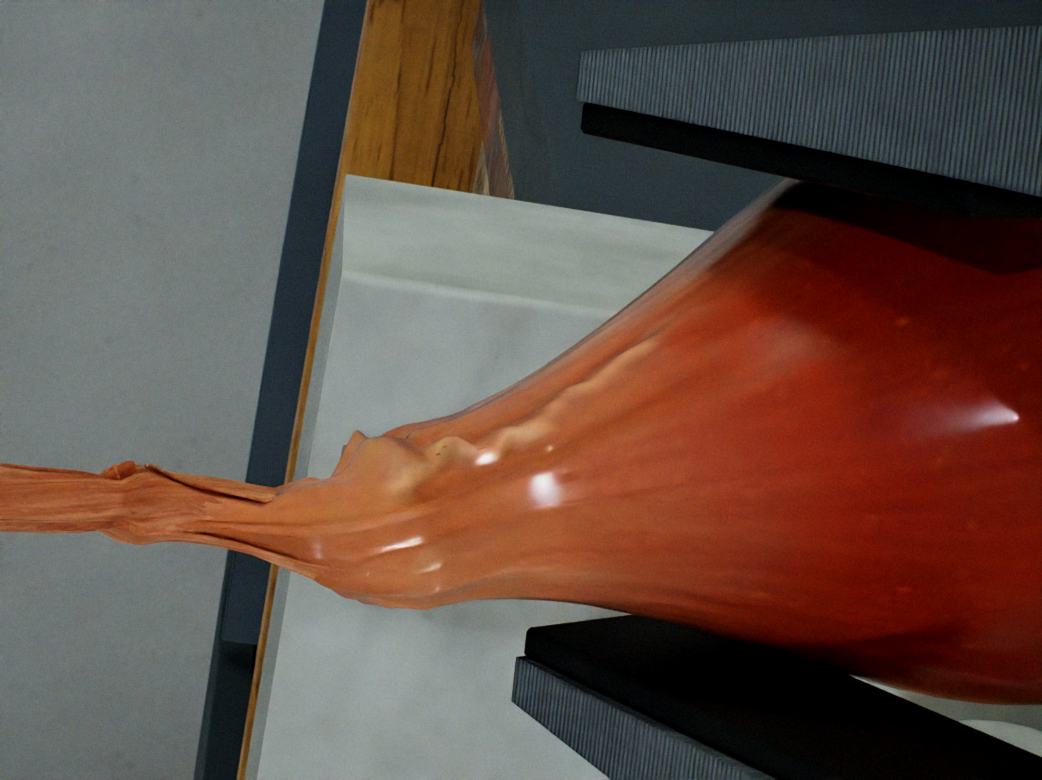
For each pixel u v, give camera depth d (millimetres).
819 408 133
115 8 1149
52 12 1148
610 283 240
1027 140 115
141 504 132
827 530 134
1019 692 144
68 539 1268
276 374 1085
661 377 135
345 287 230
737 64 132
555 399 135
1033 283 135
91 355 1225
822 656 142
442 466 132
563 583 135
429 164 667
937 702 253
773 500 133
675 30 420
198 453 1251
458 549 131
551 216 255
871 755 133
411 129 662
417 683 249
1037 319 134
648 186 336
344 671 247
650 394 135
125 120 1173
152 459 1251
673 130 138
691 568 135
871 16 460
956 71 119
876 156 124
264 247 1206
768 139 132
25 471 136
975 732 138
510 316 232
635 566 135
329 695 249
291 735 250
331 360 233
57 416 1238
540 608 246
